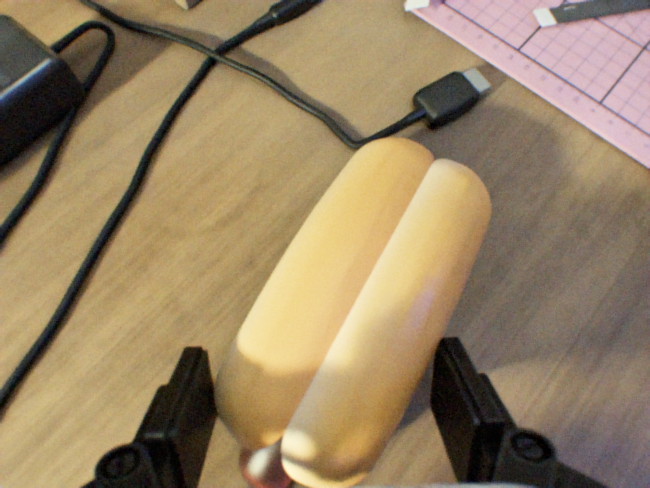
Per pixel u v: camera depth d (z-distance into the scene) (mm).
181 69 216
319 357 126
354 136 205
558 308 179
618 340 175
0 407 159
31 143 200
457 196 147
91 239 184
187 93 208
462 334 174
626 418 165
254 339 131
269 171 198
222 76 215
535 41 224
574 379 169
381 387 124
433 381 147
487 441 109
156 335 171
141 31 220
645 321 178
